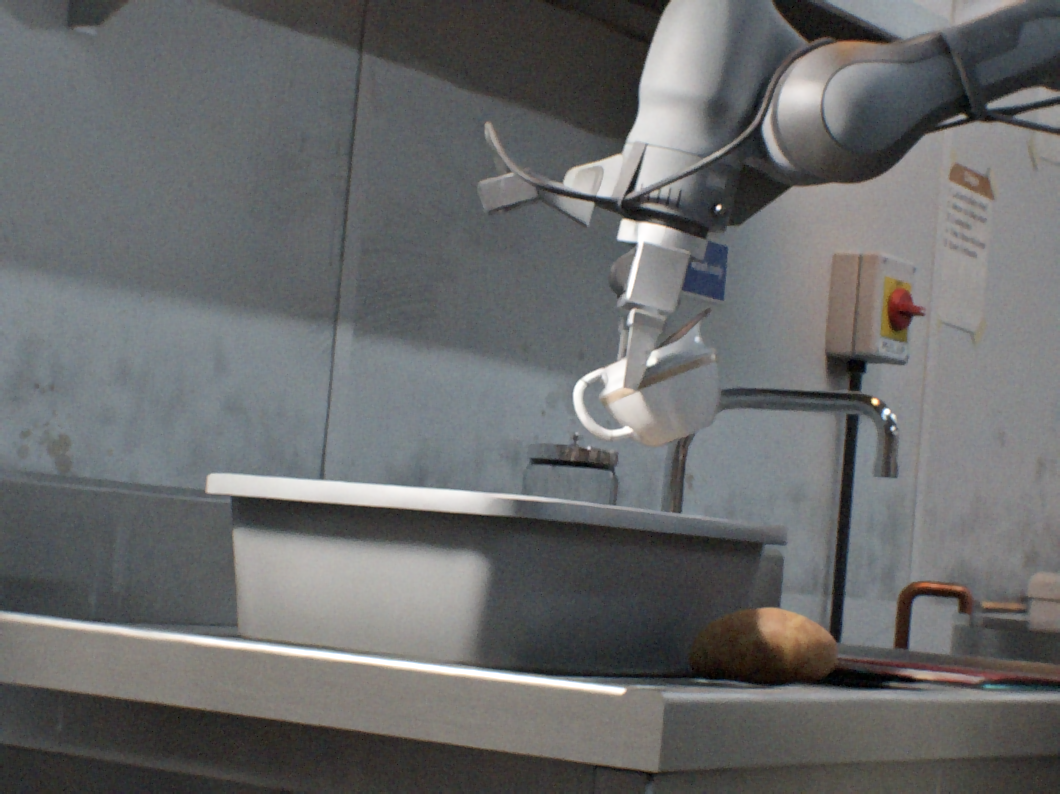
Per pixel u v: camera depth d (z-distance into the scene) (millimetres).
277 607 1827
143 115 2104
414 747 1570
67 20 2027
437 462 2461
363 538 1784
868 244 3191
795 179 1932
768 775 1600
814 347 3084
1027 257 3596
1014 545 3600
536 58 2571
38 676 1722
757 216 2956
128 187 2093
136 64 2095
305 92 2275
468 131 2481
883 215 3222
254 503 1837
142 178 2106
